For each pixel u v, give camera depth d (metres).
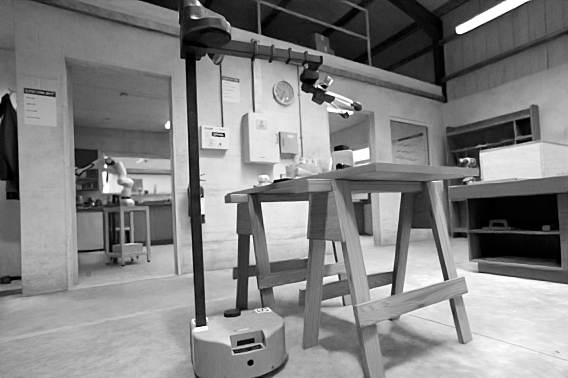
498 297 1.931
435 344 1.323
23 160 2.620
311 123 4.233
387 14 6.217
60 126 2.764
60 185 2.744
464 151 5.504
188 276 3.134
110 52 2.999
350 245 1.116
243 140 3.696
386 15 6.247
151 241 6.909
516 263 2.396
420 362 1.177
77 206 4.431
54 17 2.782
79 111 5.867
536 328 1.439
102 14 2.933
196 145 1.223
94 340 1.549
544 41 4.671
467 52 5.663
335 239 1.136
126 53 3.072
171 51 3.303
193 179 1.213
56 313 2.051
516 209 2.740
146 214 4.321
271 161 3.709
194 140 1.221
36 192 2.654
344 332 1.507
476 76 5.533
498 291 2.061
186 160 3.336
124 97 5.313
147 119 6.555
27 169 2.631
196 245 1.207
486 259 2.628
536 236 2.623
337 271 1.921
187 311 1.962
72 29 2.847
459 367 1.127
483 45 5.435
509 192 2.324
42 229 2.664
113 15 2.981
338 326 1.590
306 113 4.198
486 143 5.083
